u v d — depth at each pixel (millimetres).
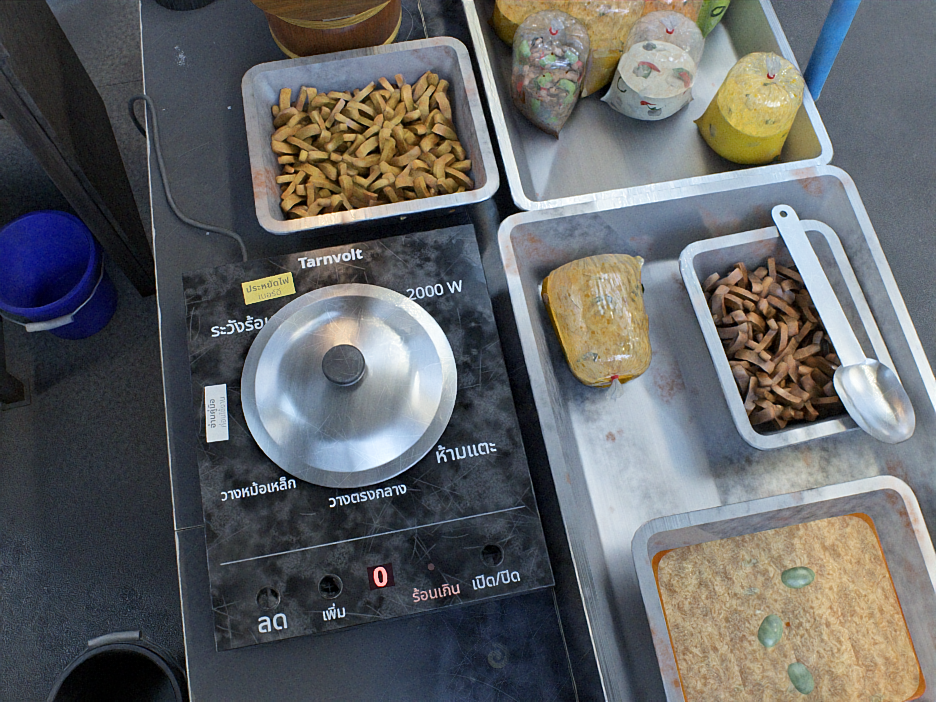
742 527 800
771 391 861
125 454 1803
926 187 2087
